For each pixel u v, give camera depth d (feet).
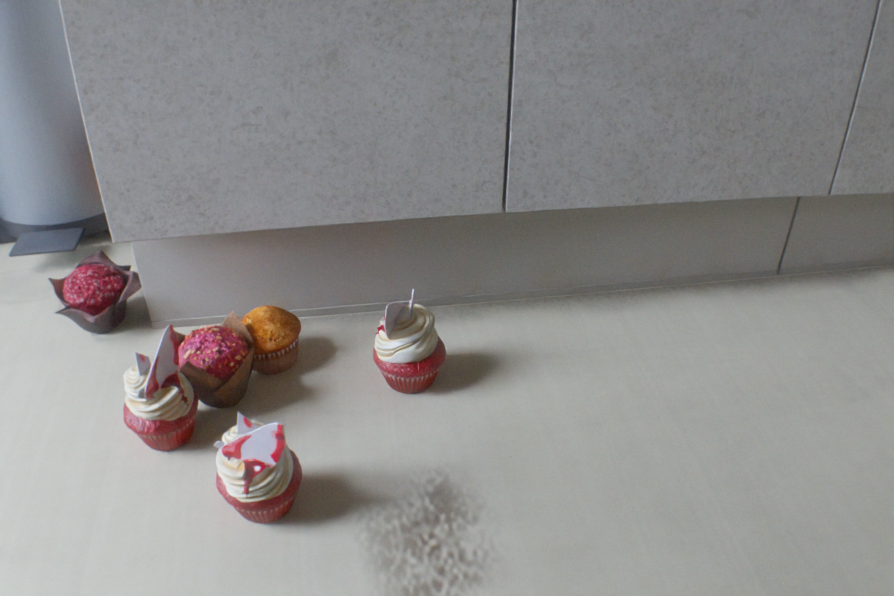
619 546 1.980
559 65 2.247
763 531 2.009
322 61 2.112
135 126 2.112
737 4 2.216
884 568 1.873
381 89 2.195
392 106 2.233
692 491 2.144
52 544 1.894
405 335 2.374
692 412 2.432
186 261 2.611
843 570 1.878
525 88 2.273
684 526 2.034
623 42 2.235
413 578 1.887
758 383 2.554
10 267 3.081
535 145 2.393
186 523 2.000
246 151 2.229
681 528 2.028
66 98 2.860
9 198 3.055
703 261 3.032
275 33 2.038
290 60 2.093
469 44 2.161
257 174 2.280
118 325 2.741
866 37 2.351
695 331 2.806
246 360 2.289
